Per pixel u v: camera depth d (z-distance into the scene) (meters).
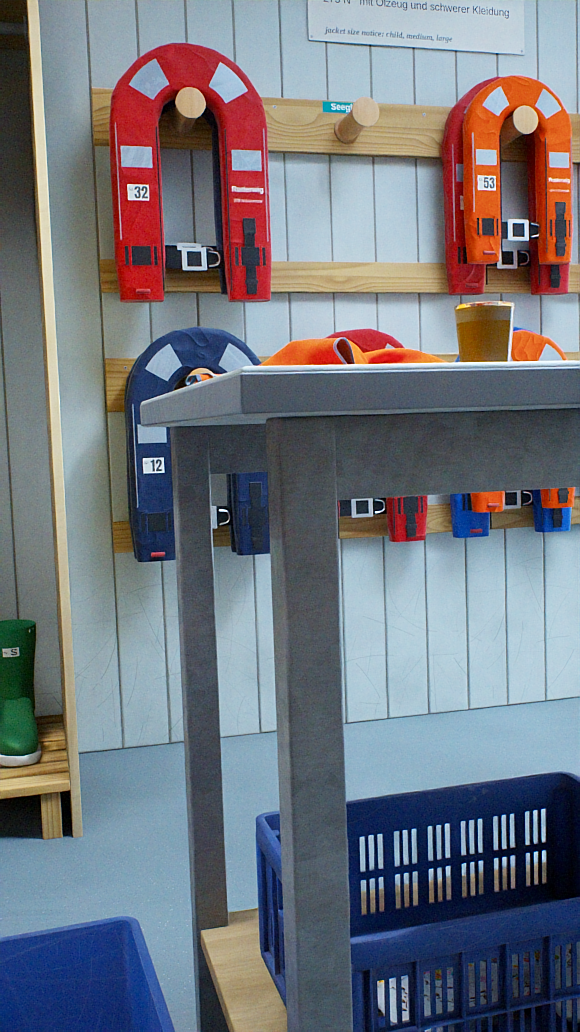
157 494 2.381
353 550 2.688
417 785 2.235
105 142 2.420
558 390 0.664
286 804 0.685
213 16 2.489
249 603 2.624
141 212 2.317
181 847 1.944
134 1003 1.192
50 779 2.012
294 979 0.690
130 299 2.330
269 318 2.582
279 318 2.589
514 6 2.684
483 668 2.814
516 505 2.733
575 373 0.666
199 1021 1.199
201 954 1.185
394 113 2.602
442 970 0.850
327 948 0.685
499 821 1.175
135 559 2.539
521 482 0.707
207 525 1.149
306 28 2.550
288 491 0.653
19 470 2.449
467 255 2.579
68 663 1.978
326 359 0.851
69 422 2.471
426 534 2.739
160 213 2.328
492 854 1.176
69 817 2.117
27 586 2.474
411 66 2.630
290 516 0.655
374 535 2.674
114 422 2.500
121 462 2.511
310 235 2.593
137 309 2.494
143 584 2.549
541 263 2.636
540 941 0.874
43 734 2.319
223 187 2.376
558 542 2.846
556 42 2.731
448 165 2.588
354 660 2.712
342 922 0.686
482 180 2.534
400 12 2.604
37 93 1.884
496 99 2.527
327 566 0.664
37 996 1.189
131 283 2.326
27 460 2.452
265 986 1.059
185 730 1.179
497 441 0.700
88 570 2.510
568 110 2.755
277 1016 1.004
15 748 2.084
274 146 2.527
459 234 2.599
